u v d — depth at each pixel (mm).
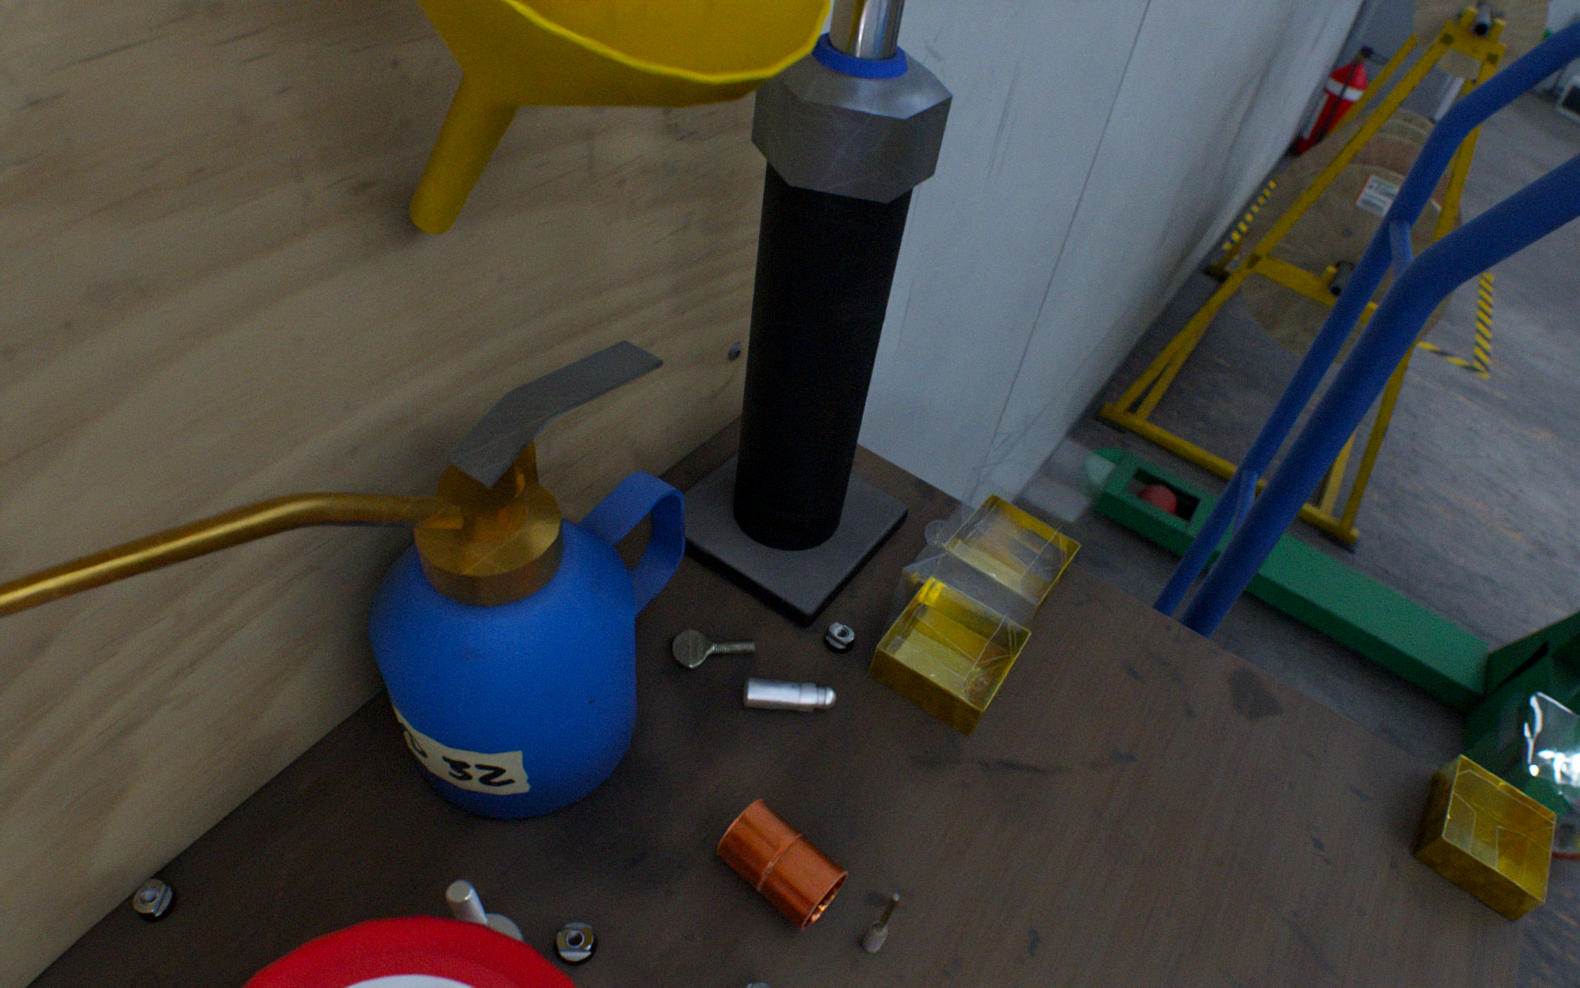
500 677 261
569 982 207
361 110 216
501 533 252
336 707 319
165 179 182
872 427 762
